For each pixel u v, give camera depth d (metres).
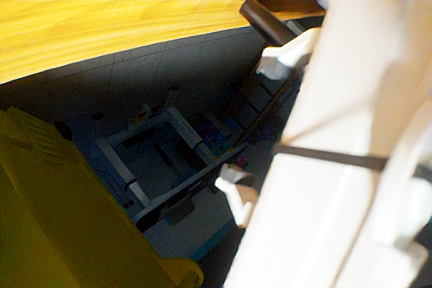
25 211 0.748
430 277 2.101
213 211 3.189
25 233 0.737
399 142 0.083
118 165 1.961
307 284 0.113
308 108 0.126
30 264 0.721
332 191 0.111
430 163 0.087
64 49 0.215
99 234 1.080
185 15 0.291
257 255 0.133
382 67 0.103
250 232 0.140
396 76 0.100
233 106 3.506
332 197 0.110
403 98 0.097
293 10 0.474
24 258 0.724
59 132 1.575
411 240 0.109
